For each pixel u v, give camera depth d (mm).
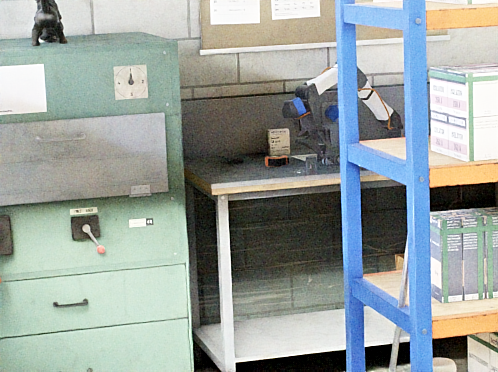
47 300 5132
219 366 5494
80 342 5191
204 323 6046
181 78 5849
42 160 5030
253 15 5874
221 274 5334
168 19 5795
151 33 5785
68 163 5058
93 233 5109
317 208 6105
